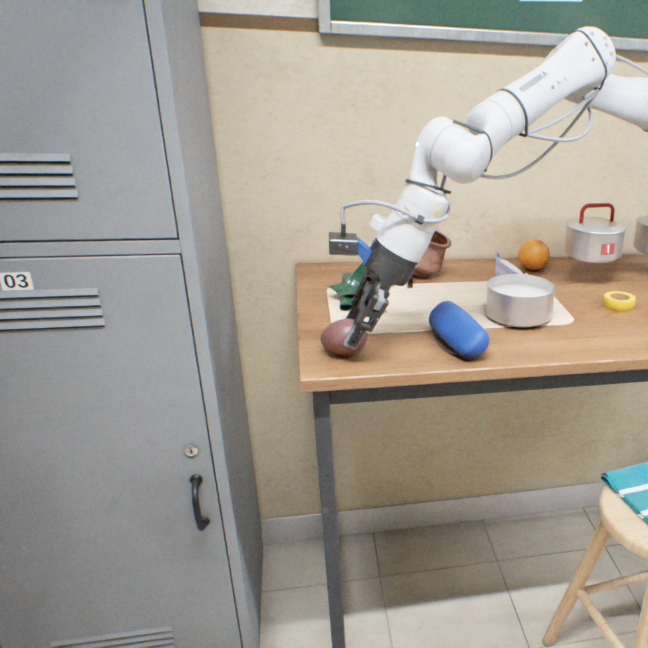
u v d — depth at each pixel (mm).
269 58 1377
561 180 1639
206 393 1180
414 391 1181
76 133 964
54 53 917
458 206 1605
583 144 1613
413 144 1519
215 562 1335
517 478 2000
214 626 1403
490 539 1955
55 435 1147
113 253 1045
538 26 1460
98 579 1288
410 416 1821
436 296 1433
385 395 1171
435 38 1415
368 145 1497
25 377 1093
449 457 1909
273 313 1608
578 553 1926
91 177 993
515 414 1900
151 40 938
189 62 1147
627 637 1674
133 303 1085
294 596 1725
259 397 1692
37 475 1169
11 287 1030
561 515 2067
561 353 1236
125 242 1042
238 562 1349
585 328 1340
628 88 1272
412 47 1433
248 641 1442
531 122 1129
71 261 1035
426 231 1086
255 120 1420
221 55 1354
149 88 962
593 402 1947
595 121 1596
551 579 1831
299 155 1471
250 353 1637
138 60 944
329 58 1404
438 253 1490
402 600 1736
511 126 1093
